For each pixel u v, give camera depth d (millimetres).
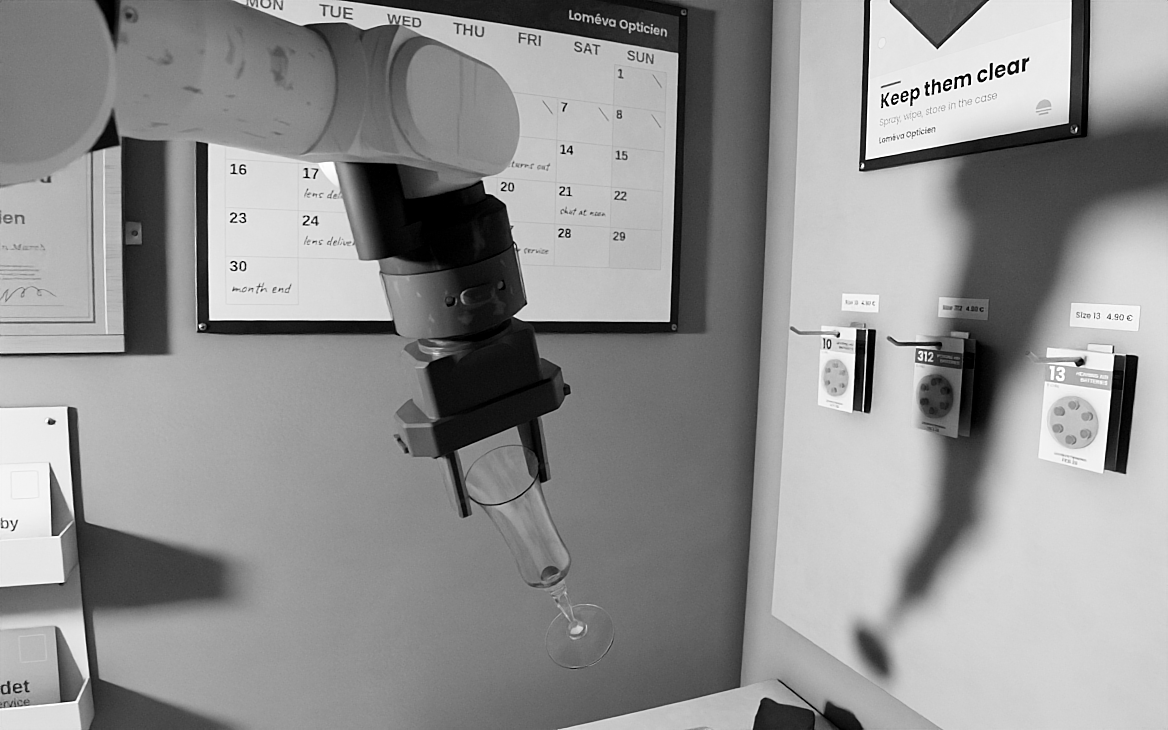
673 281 971
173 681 787
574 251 912
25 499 705
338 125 346
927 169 738
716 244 1006
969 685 691
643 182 939
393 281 444
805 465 929
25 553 669
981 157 676
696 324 1006
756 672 1065
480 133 405
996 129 650
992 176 666
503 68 853
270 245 774
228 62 290
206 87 285
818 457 906
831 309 880
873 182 810
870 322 820
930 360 703
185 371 764
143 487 758
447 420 469
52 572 680
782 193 998
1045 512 620
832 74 867
